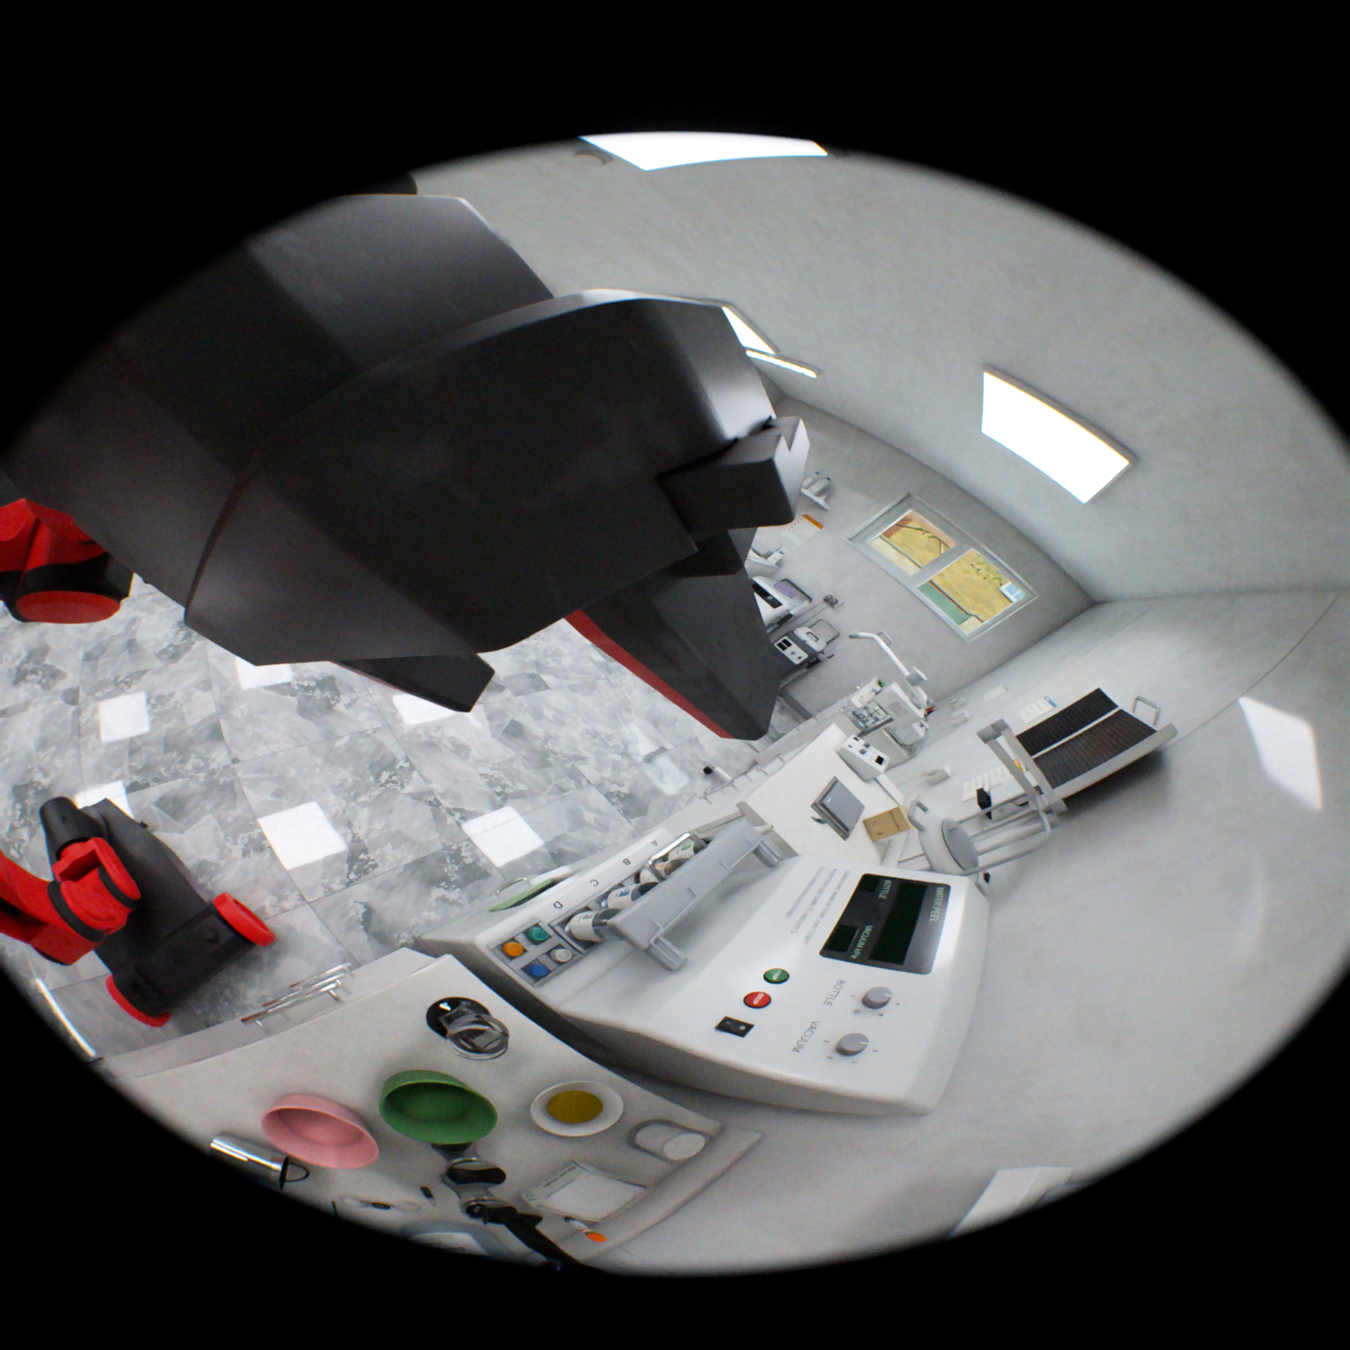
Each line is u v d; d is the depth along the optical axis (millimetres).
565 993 433
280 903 710
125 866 358
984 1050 228
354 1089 129
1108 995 186
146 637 788
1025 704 1439
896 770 1858
